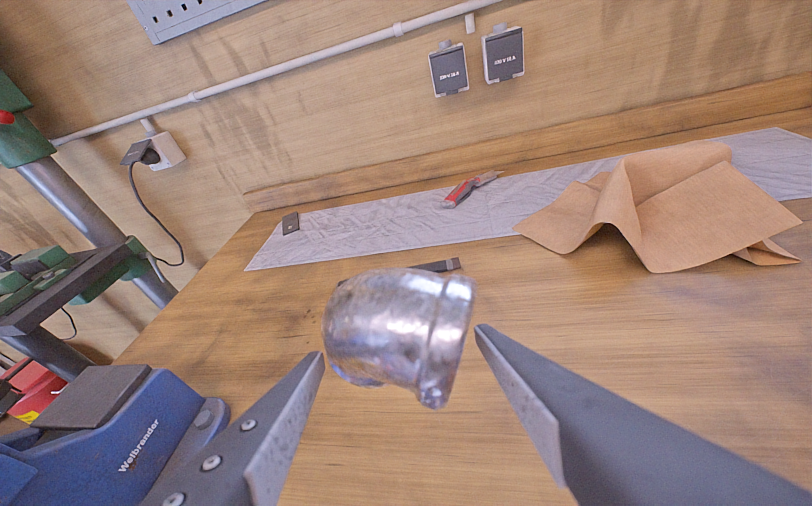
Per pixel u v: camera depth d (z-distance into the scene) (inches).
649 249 15.63
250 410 2.80
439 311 3.04
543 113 25.74
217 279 25.02
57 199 30.23
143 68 27.82
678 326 12.30
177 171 34.06
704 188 14.38
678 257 14.53
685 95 23.69
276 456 2.42
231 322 20.10
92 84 29.34
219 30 25.18
